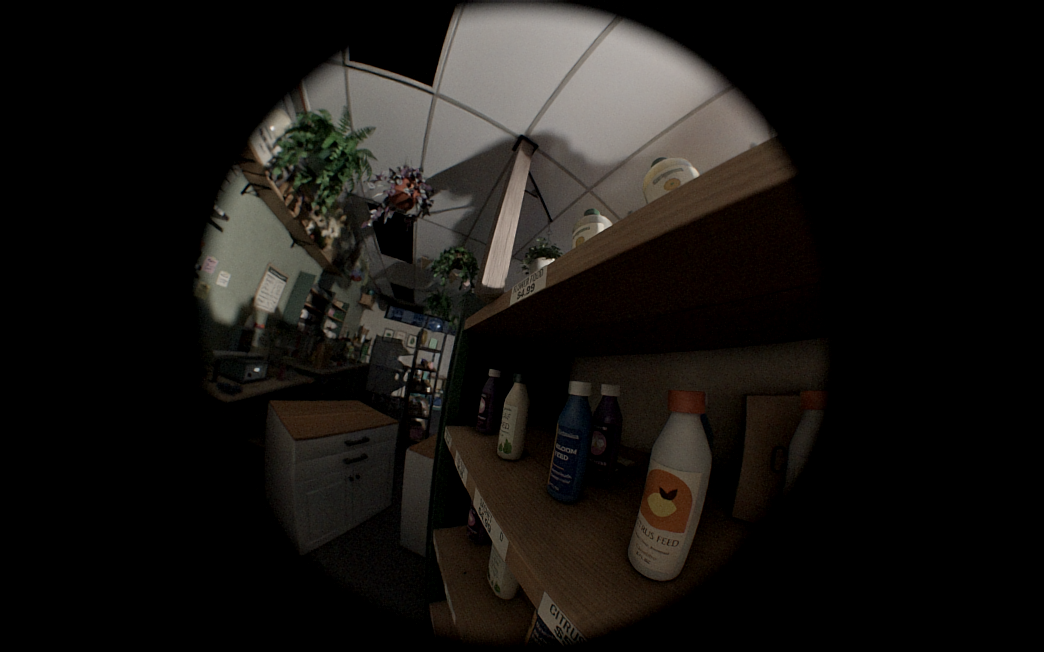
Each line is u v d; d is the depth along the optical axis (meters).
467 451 0.303
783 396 0.100
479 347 0.542
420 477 0.836
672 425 0.114
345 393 2.280
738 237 0.066
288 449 0.513
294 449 0.504
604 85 0.513
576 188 1.185
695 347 0.299
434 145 0.950
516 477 0.240
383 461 1.039
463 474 0.247
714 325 0.184
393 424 1.174
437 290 3.379
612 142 0.796
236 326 0.669
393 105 0.650
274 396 1.155
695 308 0.159
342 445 0.763
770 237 0.054
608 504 0.176
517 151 0.872
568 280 0.163
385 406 3.479
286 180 0.749
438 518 0.356
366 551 0.557
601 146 0.840
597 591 0.064
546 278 0.190
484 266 0.633
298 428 0.597
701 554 0.069
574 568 0.087
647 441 0.363
